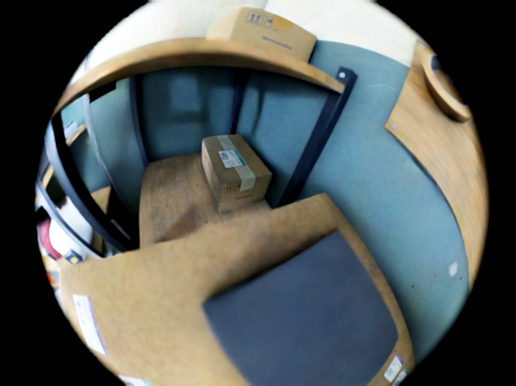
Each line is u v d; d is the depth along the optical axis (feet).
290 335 0.326
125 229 2.394
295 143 1.224
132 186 1.935
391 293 0.578
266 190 1.709
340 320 0.372
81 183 0.265
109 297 0.257
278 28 0.414
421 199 0.432
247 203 1.728
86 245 0.629
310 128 1.028
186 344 0.295
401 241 0.571
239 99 1.770
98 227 0.414
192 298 0.435
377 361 0.179
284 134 1.313
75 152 0.637
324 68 0.683
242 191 1.504
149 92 1.085
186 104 1.556
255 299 0.395
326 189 1.064
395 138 0.500
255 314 0.361
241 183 1.394
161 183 1.636
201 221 1.469
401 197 0.553
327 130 0.808
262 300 0.398
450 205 0.233
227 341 0.281
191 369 0.214
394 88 0.362
